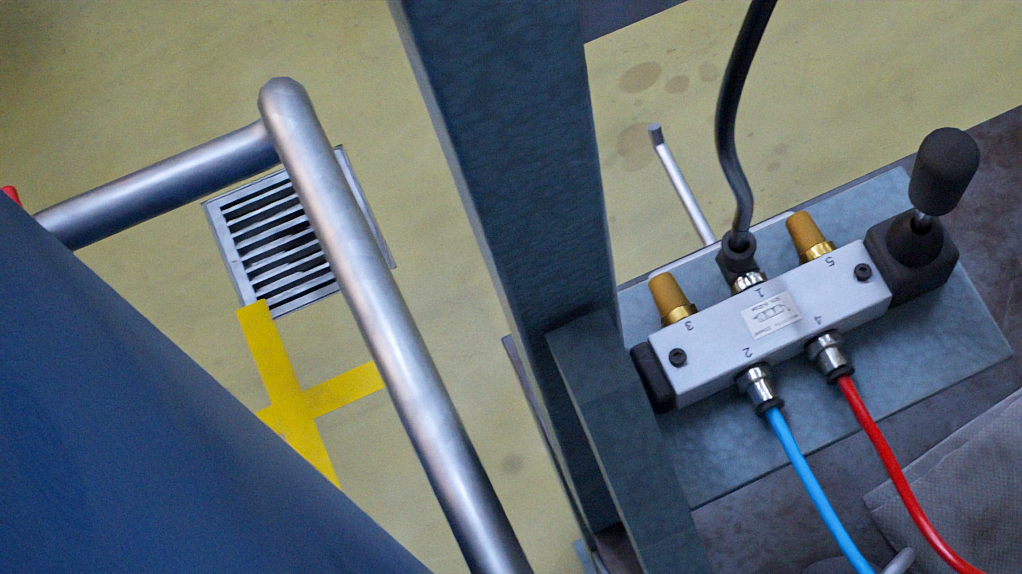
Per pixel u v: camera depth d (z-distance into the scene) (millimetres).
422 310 1721
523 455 1656
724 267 622
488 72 321
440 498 617
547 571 1608
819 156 1792
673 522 515
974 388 891
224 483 223
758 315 605
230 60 1845
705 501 603
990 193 938
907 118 1810
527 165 372
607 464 489
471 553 605
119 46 1853
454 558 1614
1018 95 1821
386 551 419
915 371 623
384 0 1876
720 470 607
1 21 1867
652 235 1754
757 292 609
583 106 357
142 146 1801
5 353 148
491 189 375
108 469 162
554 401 574
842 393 619
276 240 1813
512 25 308
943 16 1863
